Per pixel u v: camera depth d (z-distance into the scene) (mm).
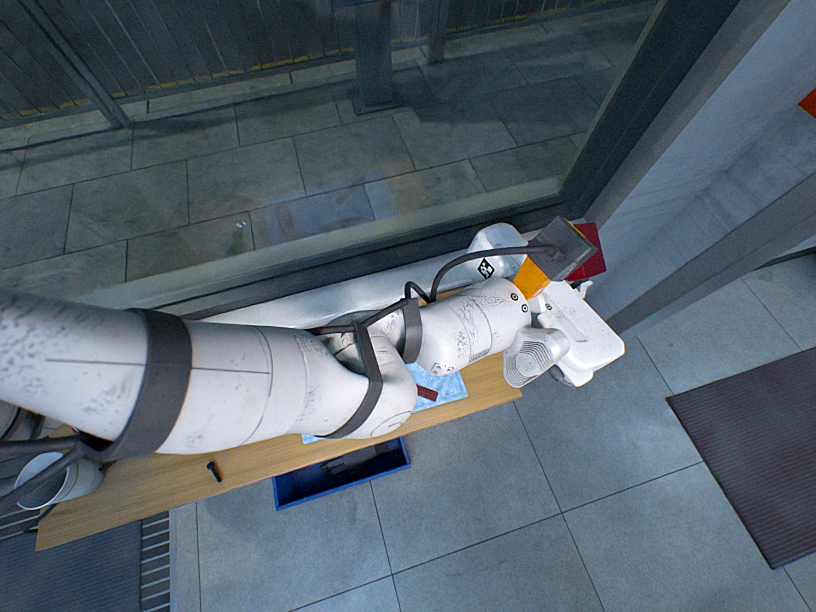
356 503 1199
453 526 1164
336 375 224
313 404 211
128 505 597
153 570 1127
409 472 1237
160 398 142
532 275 326
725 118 517
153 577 1118
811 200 550
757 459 1227
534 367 330
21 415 263
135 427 138
